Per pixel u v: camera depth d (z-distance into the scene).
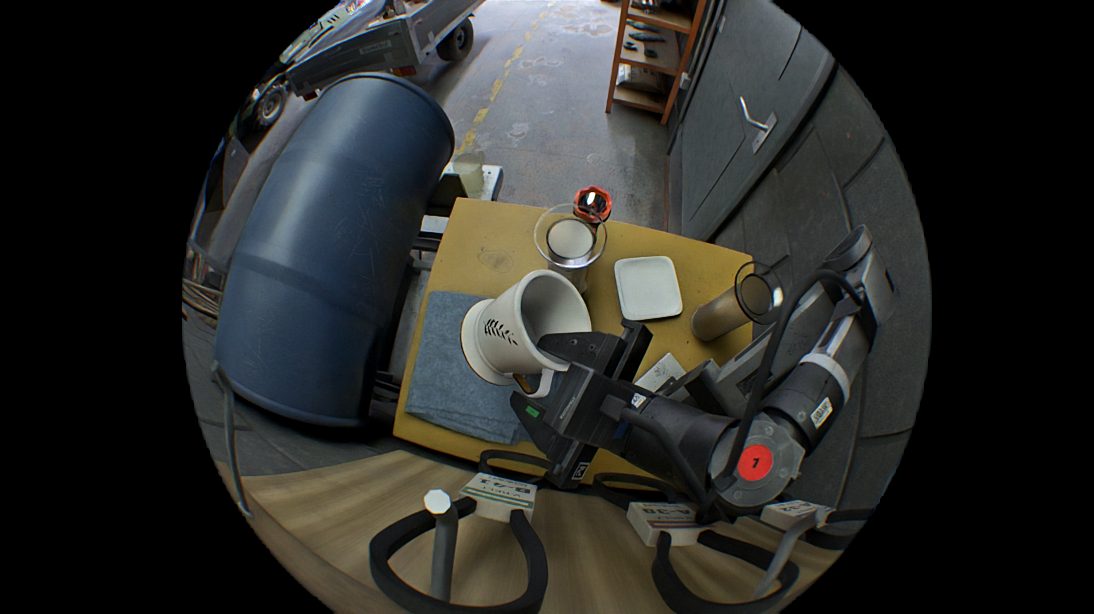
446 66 2.082
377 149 0.433
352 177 0.406
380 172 0.441
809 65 0.344
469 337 0.356
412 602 0.070
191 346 0.288
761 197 0.683
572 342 0.301
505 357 0.321
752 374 0.339
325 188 0.377
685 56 1.294
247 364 0.289
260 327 0.309
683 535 0.190
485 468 0.309
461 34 1.890
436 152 0.562
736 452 0.155
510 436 0.503
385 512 0.233
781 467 0.148
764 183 0.665
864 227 0.209
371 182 0.432
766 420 0.182
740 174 0.811
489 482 0.256
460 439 0.514
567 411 0.187
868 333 0.174
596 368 0.270
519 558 0.221
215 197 1.850
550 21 2.309
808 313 0.296
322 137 0.375
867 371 0.284
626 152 1.808
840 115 0.308
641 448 0.213
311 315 0.366
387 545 0.105
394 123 0.450
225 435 0.173
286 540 0.090
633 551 0.261
